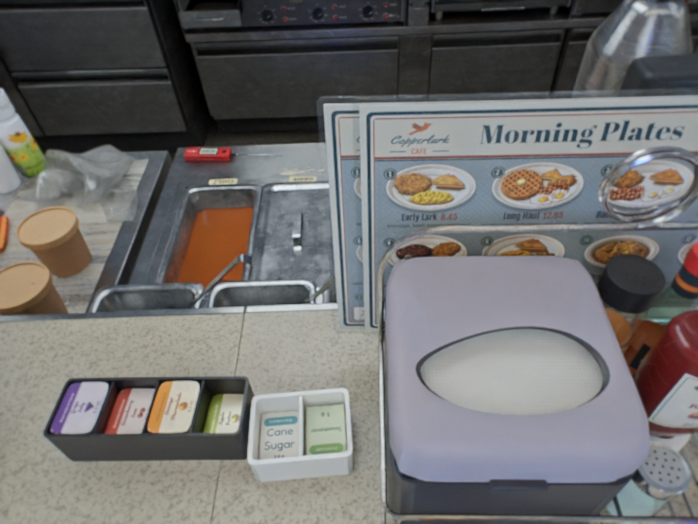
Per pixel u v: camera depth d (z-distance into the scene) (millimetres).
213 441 507
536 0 2307
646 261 446
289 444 532
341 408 550
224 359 626
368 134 447
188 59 2595
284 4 2285
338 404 560
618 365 378
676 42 607
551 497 390
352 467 522
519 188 478
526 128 442
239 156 1260
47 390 605
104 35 2189
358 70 2517
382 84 2574
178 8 2479
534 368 397
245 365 620
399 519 414
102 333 657
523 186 477
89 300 964
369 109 433
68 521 508
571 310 413
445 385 389
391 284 440
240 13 2267
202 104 2813
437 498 395
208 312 675
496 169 466
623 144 450
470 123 440
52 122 2485
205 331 655
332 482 525
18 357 636
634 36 611
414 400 363
